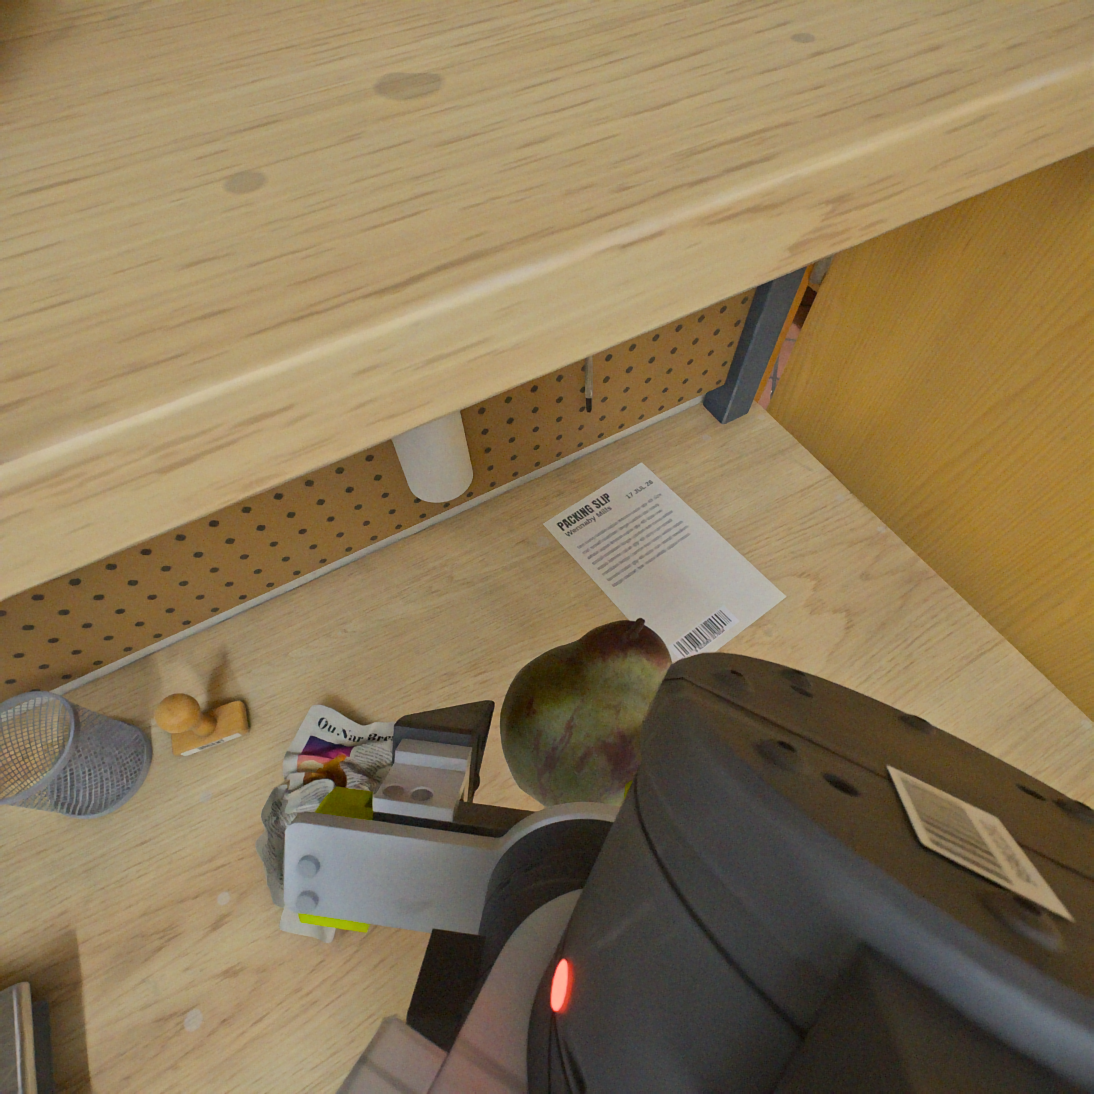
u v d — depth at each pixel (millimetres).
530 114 107
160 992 433
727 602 574
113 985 436
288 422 84
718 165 96
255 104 113
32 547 80
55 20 137
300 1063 409
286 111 111
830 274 615
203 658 564
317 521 499
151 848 482
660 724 56
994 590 596
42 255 90
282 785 484
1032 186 430
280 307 82
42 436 71
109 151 105
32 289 86
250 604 592
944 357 542
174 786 505
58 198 98
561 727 216
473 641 563
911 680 530
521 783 233
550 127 104
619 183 95
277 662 559
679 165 97
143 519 85
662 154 99
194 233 92
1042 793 66
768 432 681
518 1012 68
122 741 487
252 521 462
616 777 219
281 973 436
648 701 223
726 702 57
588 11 130
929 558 652
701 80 111
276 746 520
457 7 133
